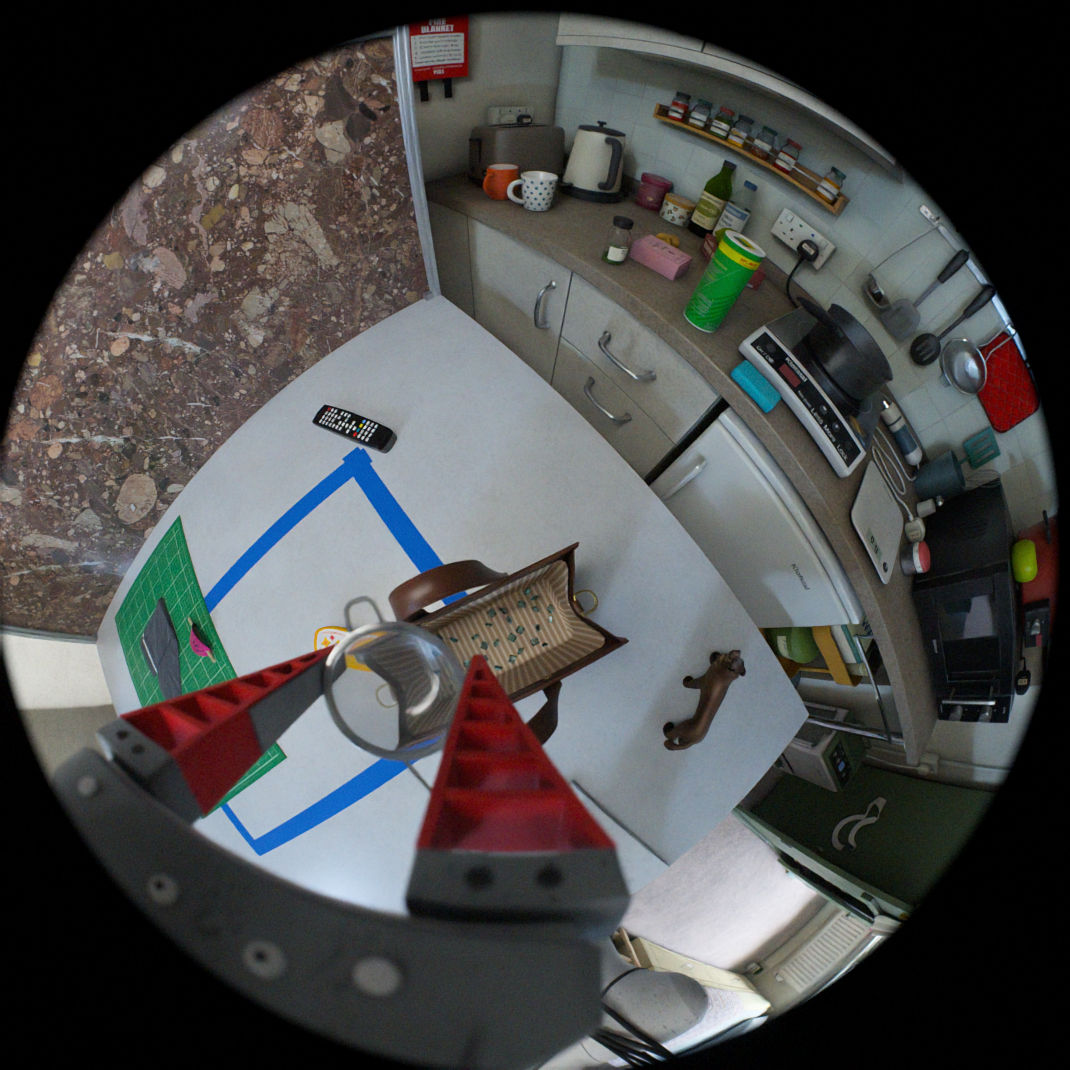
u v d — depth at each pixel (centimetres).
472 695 11.5
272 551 50.3
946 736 30.7
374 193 32.9
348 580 50.3
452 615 37.4
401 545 52.0
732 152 28.8
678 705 48.7
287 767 41.9
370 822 41.1
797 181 22.8
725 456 52.1
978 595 18.7
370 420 54.3
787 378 38.2
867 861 32.4
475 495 54.4
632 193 58.9
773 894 87.0
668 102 24.0
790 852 57.6
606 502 55.4
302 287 41.5
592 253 47.0
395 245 46.8
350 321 56.8
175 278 19.6
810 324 40.6
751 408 41.4
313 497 52.9
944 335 18.7
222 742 5.8
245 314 36.7
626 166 51.9
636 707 48.4
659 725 47.8
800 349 37.7
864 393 34.3
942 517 34.6
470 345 61.5
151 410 32.4
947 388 25.6
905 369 34.7
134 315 17.2
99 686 38.8
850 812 57.7
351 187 29.1
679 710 48.5
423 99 26.4
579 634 45.9
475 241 63.9
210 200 13.4
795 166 20.6
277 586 49.1
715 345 43.1
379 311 59.9
